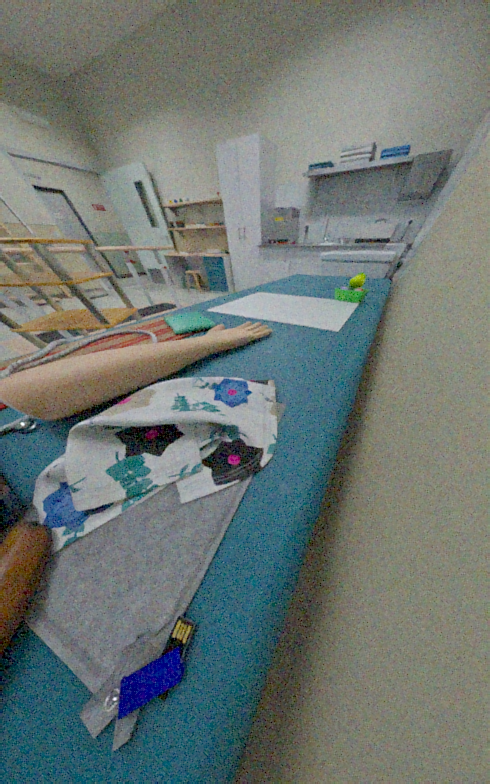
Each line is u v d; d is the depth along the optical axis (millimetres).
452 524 89
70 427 220
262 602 112
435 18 1270
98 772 76
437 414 141
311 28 1475
